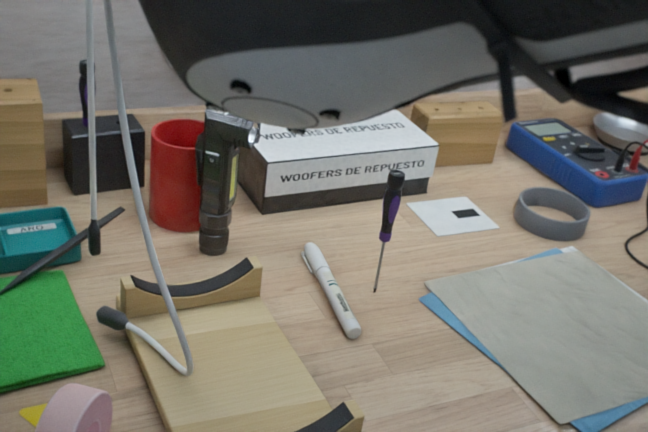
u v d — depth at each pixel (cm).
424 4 20.5
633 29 20.2
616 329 77.5
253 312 70.7
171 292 69.0
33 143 80.2
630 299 82.3
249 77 24.4
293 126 27.7
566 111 118.8
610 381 70.6
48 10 85.6
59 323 67.5
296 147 88.1
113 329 68.7
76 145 83.4
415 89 24.9
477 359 71.6
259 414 60.4
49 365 63.0
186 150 78.1
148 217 84.5
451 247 87.2
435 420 64.4
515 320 76.7
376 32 21.9
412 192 96.1
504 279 82.5
